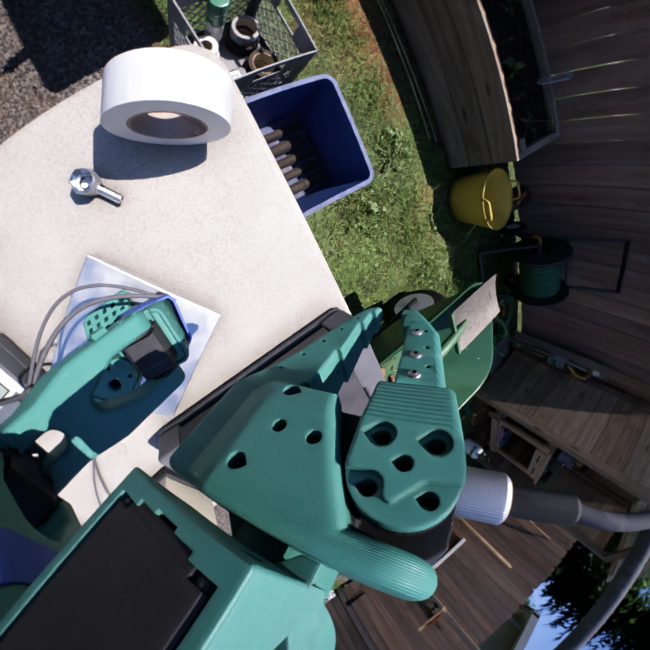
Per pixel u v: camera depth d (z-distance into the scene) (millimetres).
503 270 1937
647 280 1118
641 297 1199
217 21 535
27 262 194
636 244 1091
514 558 2456
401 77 1016
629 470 1161
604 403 1601
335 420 50
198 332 293
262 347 358
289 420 51
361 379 373
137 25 533
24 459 87
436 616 1386
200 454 56
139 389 161
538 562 2264
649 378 1335
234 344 337
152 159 224
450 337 821
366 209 1185
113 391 202
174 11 429
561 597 8361
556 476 2545
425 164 1247
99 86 172
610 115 841
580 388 1814
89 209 211
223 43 673
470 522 3122
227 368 343
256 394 65
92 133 187
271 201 298
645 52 509
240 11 648
